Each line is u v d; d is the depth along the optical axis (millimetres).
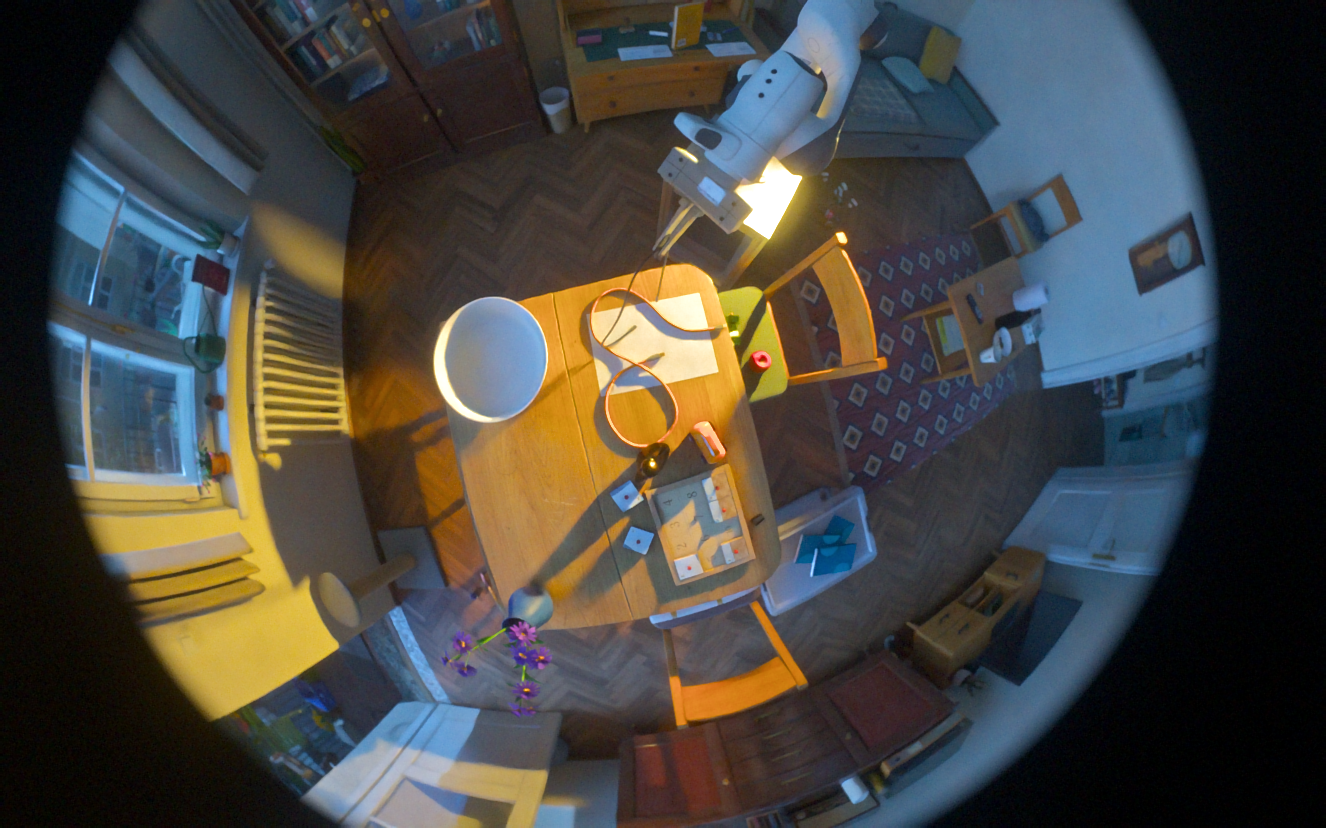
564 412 813
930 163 1948
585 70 1115
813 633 1203
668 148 1894
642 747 830
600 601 689
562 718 1026
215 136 527
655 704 1104
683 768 637
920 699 507
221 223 781
